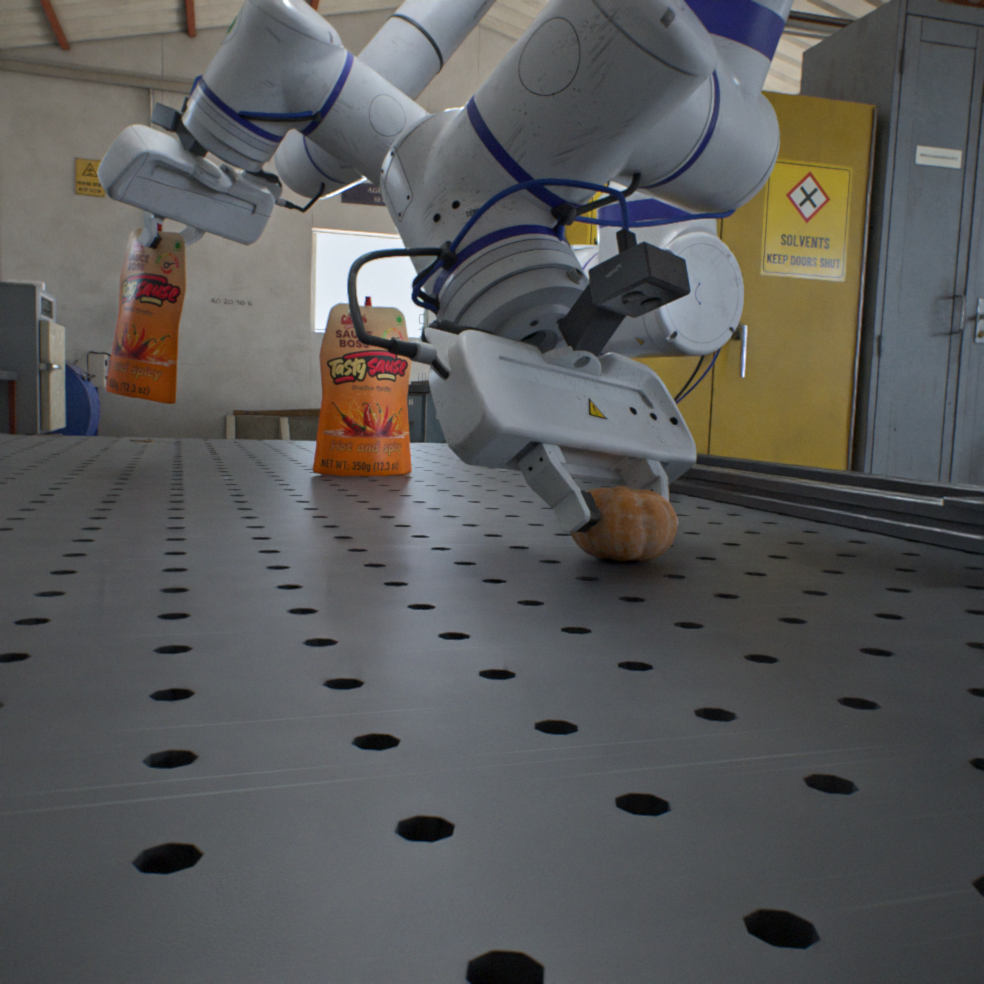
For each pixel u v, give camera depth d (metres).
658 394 0.634
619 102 0.553
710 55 0.553
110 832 0.191
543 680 0.305
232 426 7.108
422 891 0.172
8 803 0.203
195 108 0.998
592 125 0.562
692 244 1.204
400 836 0.193
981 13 2.607
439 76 7.603
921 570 0.551
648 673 0.317
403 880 0.175
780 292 2.529
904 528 0.683
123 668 0.302
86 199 6.984
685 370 2.475
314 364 7.551
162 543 0.552
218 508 0.728
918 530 0.670
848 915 0.169
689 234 1.203
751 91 0.661
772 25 0.647
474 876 0.178
